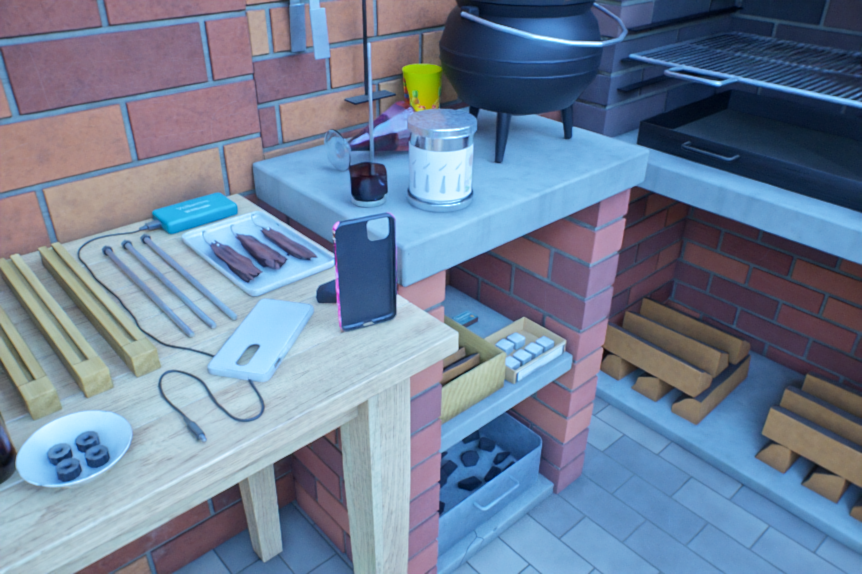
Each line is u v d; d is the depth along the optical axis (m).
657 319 2.182
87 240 1.100
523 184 1.189
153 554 1.483
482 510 1.542
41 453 0.688
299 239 1.100
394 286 0.894
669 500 1.747
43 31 0.965
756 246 2.113
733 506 1.733
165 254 1.041
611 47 1.630
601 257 1.427
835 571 1.574
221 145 1.221
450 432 1.322
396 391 0.918
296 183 1.181
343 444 0.992
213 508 1.556
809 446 1.695
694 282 2.319
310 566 1.570
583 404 1.651
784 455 1.758
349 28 1.296
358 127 1.409
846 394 1.806
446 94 1.530
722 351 1.960
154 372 0.815
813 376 1.857
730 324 2.270
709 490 1.777
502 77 1.166
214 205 1.165
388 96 1.346
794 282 2.066
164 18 1.067
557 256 1.473
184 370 0.819
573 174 1.231
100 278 0.999
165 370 0.818
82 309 0.912
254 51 1.187
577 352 1.526
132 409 0.759
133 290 0.972
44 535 0.615
